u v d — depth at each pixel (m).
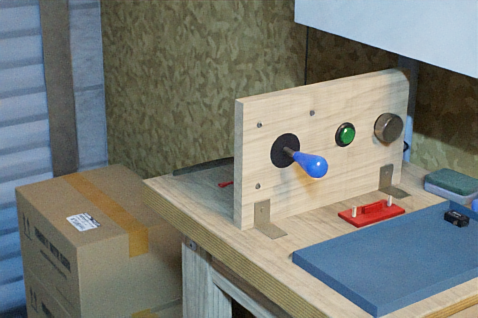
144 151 2.114
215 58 1.733
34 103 2.091
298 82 1.510
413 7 0.985
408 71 1.082
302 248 0.937
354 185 1.096
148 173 2.121
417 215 1.036
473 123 1.183
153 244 1.769
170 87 1.925
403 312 0.842
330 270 0.916
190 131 1.889
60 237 1.732
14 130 2.091
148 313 1.823
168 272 1.818
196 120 1.855
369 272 0.913
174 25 1.849
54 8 2.018
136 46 2.028
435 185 1.108
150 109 2.035
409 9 0.991
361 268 0.921
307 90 0.993
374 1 1.038
